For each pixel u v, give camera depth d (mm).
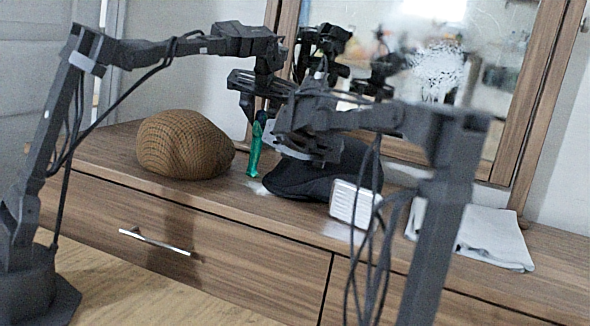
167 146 1013
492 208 1196
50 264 801
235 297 1004
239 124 1477
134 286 942
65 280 901
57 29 1386
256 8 1401
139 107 1570
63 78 754
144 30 1518
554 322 835
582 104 1198
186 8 1464
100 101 1600
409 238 977
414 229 986
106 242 1079
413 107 535
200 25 1460
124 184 1028
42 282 784
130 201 1042
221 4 1430
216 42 898
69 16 1426
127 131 1328
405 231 996
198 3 1450
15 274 756
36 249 836
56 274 913
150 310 880
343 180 989
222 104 1482
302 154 925
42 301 790
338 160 918
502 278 884
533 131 1165
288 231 933
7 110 1270
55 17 1361
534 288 870
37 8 1292
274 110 1071
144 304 894
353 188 968
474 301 861
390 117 559
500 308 850
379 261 552
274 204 1018
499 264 934
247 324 896
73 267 964
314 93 748
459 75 1209
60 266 958
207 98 1494
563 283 916
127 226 1055
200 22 1459
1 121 1274
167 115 1042
